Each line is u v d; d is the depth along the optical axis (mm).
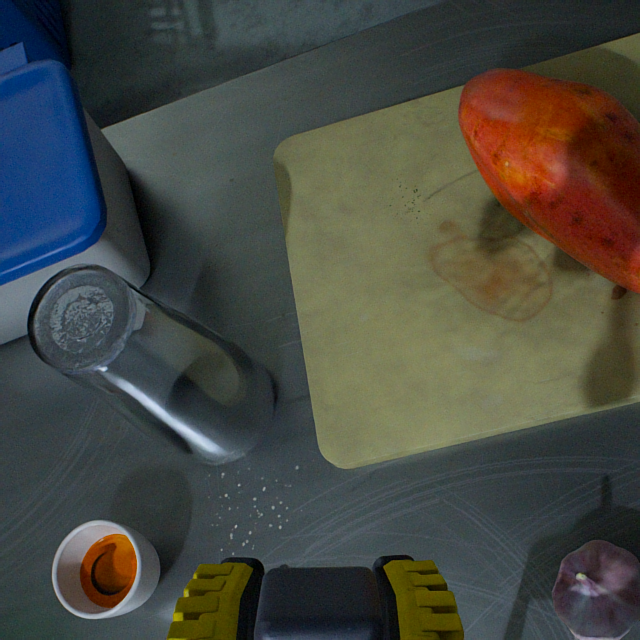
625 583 430
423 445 493
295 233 538
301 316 526
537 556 481
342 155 544
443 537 494
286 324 542
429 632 203
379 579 237
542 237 506
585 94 429
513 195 452
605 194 422
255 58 1695
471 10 564
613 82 518
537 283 500
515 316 499
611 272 451
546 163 424
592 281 494
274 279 550
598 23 544
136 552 476
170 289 564
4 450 563
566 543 480
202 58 1720
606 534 477
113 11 1789
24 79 509
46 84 506
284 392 532
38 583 538
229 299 554
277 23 1703
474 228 515
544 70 529
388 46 571
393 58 568
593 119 418
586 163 418
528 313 498
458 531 493
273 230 558
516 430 499
